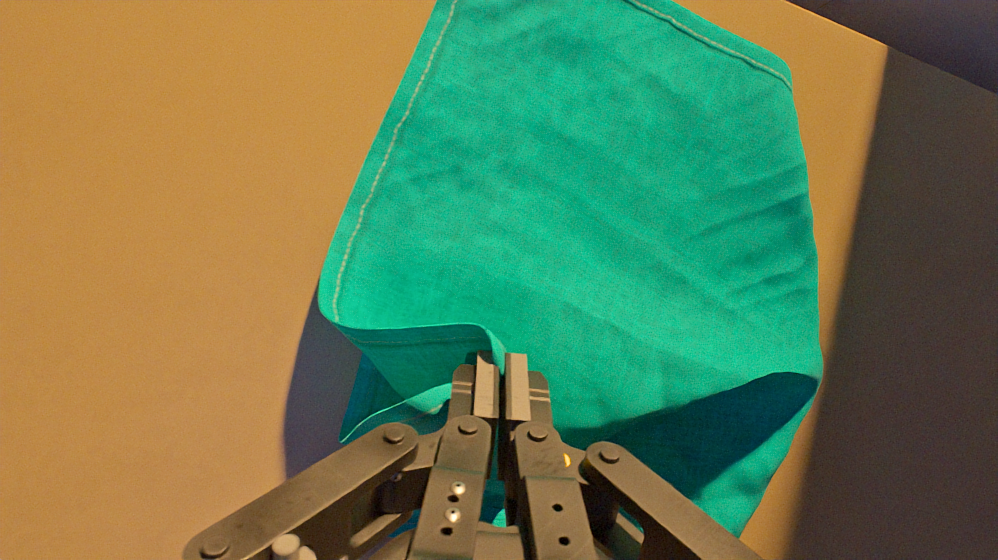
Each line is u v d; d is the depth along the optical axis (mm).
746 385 285
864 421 302
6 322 252
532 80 268
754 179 276
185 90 253
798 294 283
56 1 245
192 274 259
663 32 273
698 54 275
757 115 273
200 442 265
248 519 131
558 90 270
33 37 245
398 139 263
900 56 288
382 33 260
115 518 264
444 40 262
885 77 288
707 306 279
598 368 259
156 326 259
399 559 128
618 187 276
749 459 286
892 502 307
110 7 247
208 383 264
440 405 206
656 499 150
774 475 298
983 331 305
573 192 274
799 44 282
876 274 296
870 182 292
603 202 276
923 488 309
